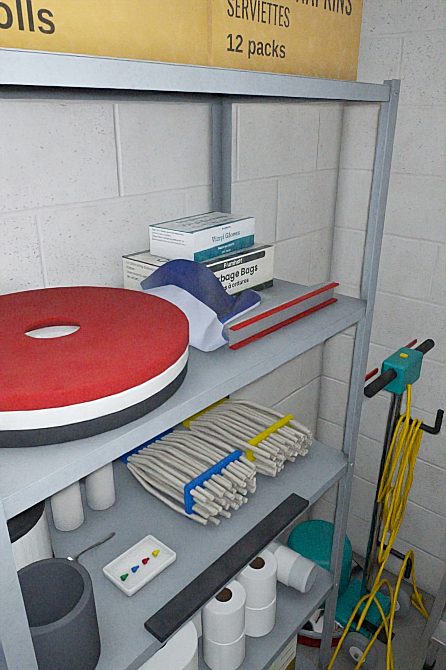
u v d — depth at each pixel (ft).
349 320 3.619
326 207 5.933
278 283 4.226
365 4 5.201
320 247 6.063
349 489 4.469
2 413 2.073
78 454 2.101
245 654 4.194
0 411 2.073
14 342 2.508
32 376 2.186
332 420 7.049
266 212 5.108
